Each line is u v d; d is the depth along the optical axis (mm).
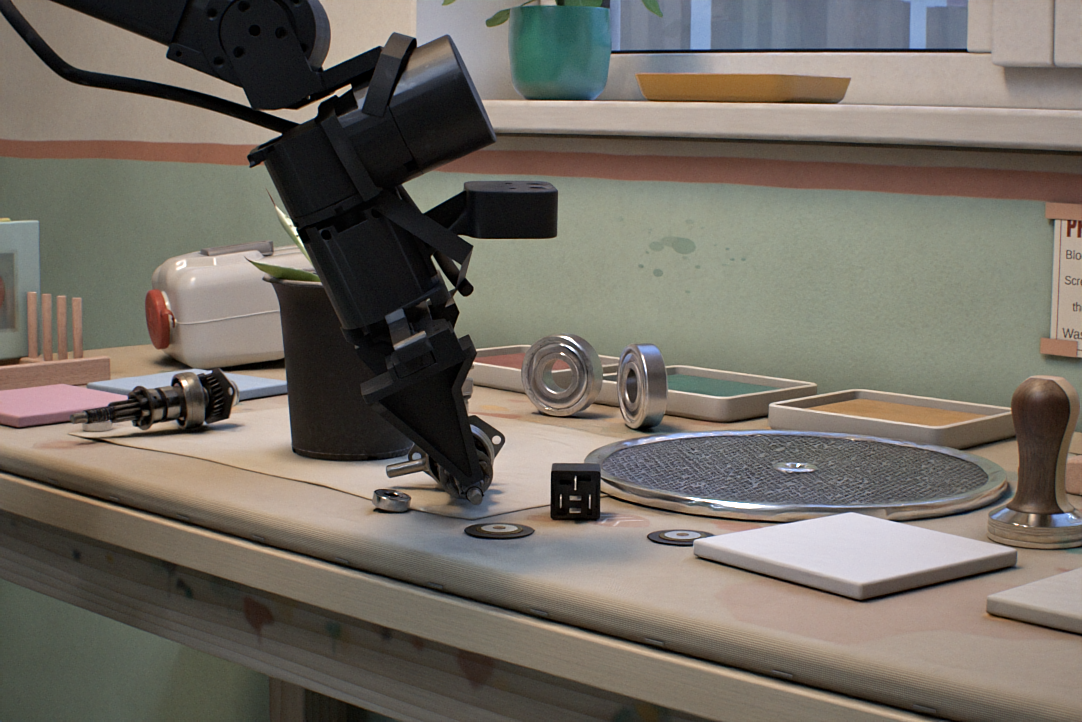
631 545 1033
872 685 816
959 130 1449
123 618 1279
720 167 1651
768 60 1823
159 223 2231
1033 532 1028
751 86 1611
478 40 1967
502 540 1041
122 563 1273
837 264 1576
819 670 835
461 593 991
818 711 832
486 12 1971
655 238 1709
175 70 2185
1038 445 1035
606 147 1739
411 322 1074
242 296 1681
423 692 1072
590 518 1094
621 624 914
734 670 870
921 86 1708
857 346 1570
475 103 970
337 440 1260
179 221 2202
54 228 2393
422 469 1171
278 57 960
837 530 1028
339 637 1119
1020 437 1043
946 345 1510
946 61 1687
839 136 1527
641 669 902
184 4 969
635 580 955
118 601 1281
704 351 1682
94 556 1297
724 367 1668
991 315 1479
